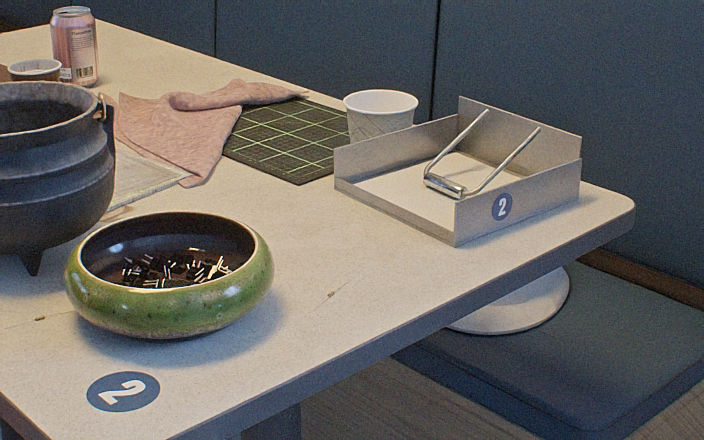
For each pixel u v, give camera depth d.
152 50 1.736
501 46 1.702
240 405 0.794
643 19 1.502
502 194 1.069
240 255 0.976
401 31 1.859
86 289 0.852
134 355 0.857
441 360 1.406
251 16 2.165
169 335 0.842
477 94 1.758
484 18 1.716
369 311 0.927
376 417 1.574
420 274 0.993
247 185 1.196
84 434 0.755
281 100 1.460
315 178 1.209
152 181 1.190
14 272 0.992
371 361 0.890
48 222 0.943
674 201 1.521
